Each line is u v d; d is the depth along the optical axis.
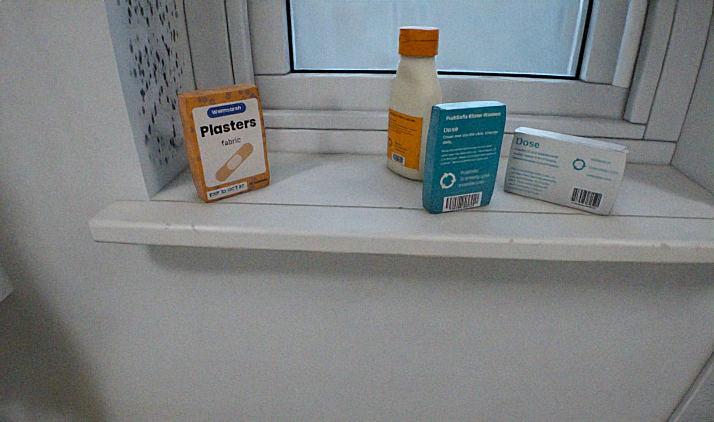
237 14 0.425
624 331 0.425
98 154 0.364
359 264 0.404
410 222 0.341
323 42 0.475
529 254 0.325
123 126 0.348
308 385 0.502
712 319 0.410
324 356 0.473
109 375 0.531
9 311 0.488
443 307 0.423
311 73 0.488
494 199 0.381
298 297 0.431
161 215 0.352
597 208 0.351
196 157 0.348
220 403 0.537
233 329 0.462
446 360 0.462
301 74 0.481
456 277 0.403
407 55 0.366
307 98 0.488
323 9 0.457
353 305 0.431
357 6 0.453
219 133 0.353
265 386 0.509
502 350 0.449
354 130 0.482
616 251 0.318
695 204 0.372
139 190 0.380
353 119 0.473
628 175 0.436
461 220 0.344
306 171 0.443
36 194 0.391
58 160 0.370
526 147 0.365
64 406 0.589
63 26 0.307
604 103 0.463
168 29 0.399
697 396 0.465
